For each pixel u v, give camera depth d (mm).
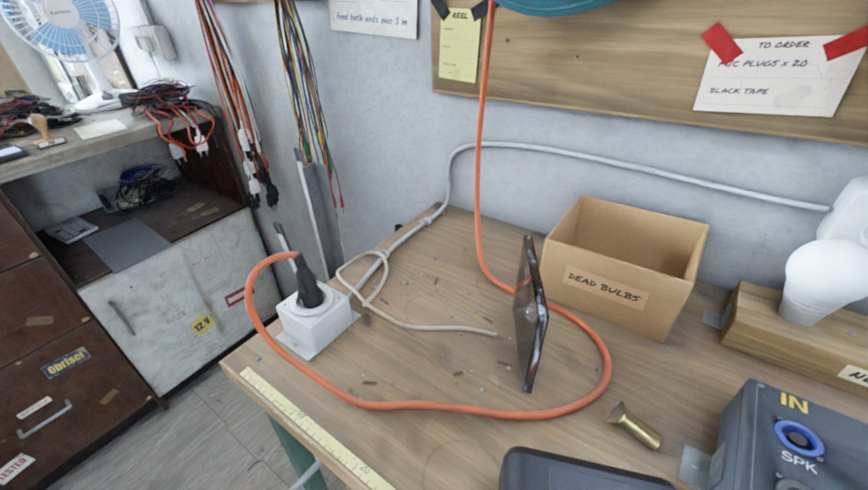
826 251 392
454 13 578
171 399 1442
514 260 637
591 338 496
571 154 588
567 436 396
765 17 390
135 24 1245
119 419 1254
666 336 476
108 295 1106
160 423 1364
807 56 384
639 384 439
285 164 1119
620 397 427
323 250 661
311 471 431
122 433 1342
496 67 582
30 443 1072
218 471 1217
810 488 288
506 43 556
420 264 643
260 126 1098
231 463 1235
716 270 554
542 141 615
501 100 604
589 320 521
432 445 396
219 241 1327
